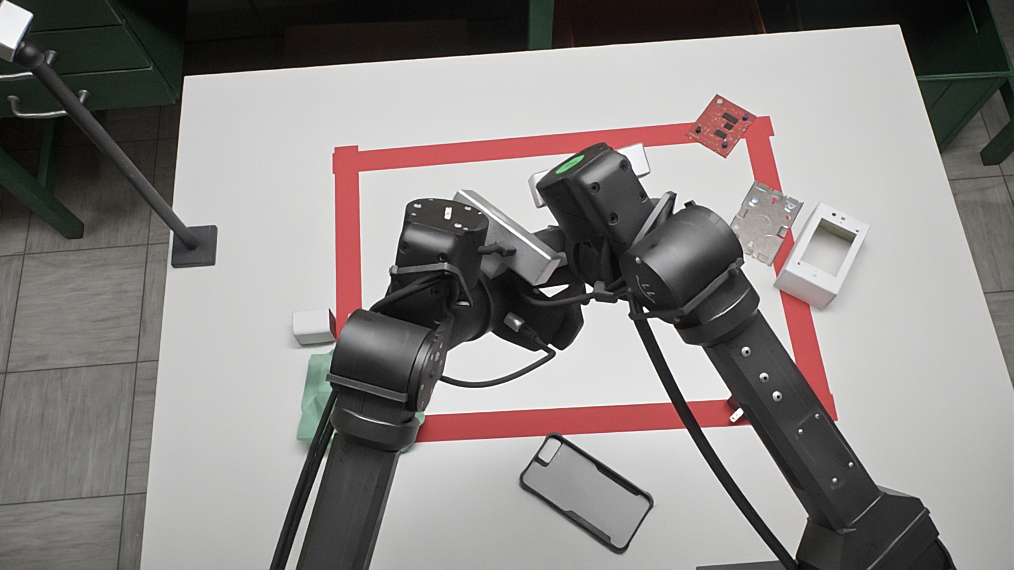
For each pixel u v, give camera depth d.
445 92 1.255
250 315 1.126
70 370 1.870
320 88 1.263
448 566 0.997
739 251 0.502
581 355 1.094
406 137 1.227
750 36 1.282
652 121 1.228
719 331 0.500
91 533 1.734
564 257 0.648
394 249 1.158
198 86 1.270
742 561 0.992
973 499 1.013
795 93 1.241
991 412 1.053
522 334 0.634
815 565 0.549
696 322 0.504
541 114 1.237
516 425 1.060
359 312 0.515
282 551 0.569
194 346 1.111
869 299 1.114
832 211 1.101
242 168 1.213
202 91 1.266
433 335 0.511
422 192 1.191
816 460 0.524
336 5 2.123
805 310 1.110
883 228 1.153
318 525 0.511
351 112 1.246
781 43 1.276
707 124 1.221
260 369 1.096
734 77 1.254
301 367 1.096
